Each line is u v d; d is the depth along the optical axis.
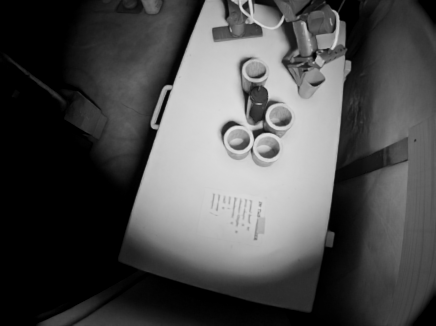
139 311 0.619
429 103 0.453
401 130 0.558
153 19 1.980
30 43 2.017
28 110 1.067
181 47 1.879
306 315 0.838
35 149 1.698
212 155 0.730
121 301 0.646
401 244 0.455
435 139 0.394
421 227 0.385
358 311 0.553
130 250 0.664
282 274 0.632
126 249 0.665
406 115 0.547
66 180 1.620
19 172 1.654
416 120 0.500
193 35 0.857
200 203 0.693
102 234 1.511
